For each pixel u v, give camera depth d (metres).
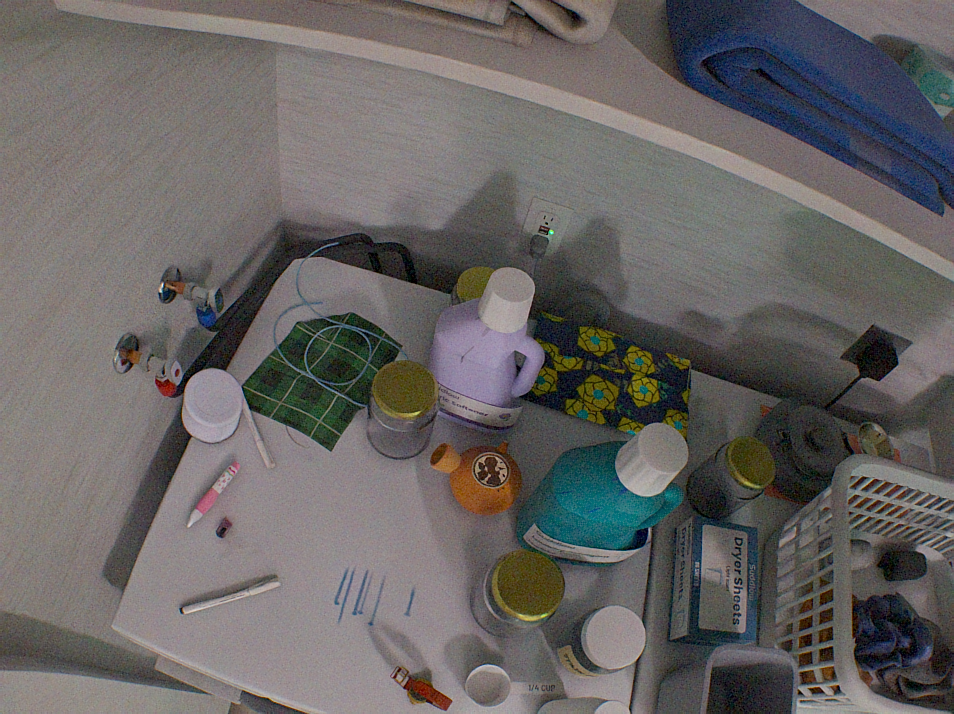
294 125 0.900
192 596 0.649
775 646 0.707
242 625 0.646
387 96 0.828
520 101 0.794
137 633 0.601
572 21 0.382
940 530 0.804
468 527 0.785
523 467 0.853
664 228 0.917
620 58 0.417
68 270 0.494
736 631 0.701
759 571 0.825
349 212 1.037
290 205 1.050
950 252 0.387
